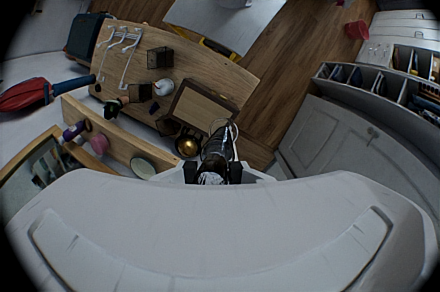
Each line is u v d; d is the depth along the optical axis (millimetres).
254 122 1478
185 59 375
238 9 273
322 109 1003
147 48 319
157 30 284
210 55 378
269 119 1466
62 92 135
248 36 344
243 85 453
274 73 1155
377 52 457
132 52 297
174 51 350
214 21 302
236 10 276
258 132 1559
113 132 244
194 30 316
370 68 414
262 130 1546
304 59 1040
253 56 1050
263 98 1316
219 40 350
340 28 679
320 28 764
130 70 353
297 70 1124
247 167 86
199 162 568
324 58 997
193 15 276
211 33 331
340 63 744
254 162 1840
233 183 87
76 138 204
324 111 974
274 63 1091
